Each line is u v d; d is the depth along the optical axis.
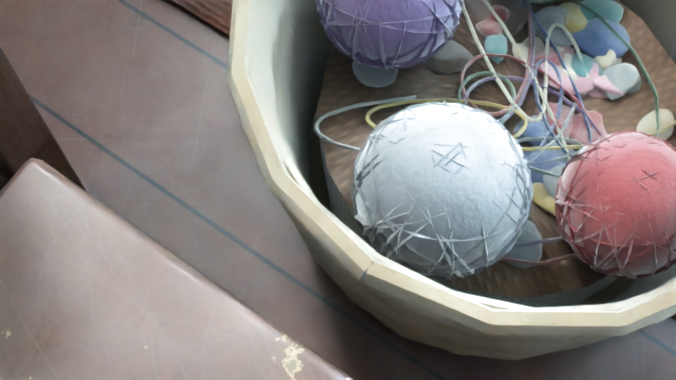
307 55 0.656
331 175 0.610
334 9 0.576
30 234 0.434
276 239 0.708
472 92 0.631
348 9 0.570
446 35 0.586
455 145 0.510
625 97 0.630
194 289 0.424
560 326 0.467
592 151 0.540
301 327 0.683
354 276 0.513
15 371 0.410
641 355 0.674
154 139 0.738
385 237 0.524
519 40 0.646
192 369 0.411
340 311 0.687
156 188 0.723
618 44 0.637
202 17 0.772
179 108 0.747
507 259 0.581
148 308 0.421
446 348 0.625
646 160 0.521
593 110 0.626
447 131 0.513
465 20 0.652
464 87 0.633
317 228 0.488
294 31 0.619
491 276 0.585
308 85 0.672
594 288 0.614
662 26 0.662
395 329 0.640
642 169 0.519
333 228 0.486
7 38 0.773
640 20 0.652
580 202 0.530
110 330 0.417
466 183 0.502
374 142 0.533
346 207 0.612
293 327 0.683
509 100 0.622
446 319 0.493
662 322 0.682
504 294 0.581
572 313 0.469
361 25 0.569
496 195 0.508
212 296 0.423
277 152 0.503
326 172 0.640
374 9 0.563
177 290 0.424
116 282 0.425
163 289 0.424
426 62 0.638
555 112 0.620
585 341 0.562
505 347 0.561
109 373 0.410
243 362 0.412
